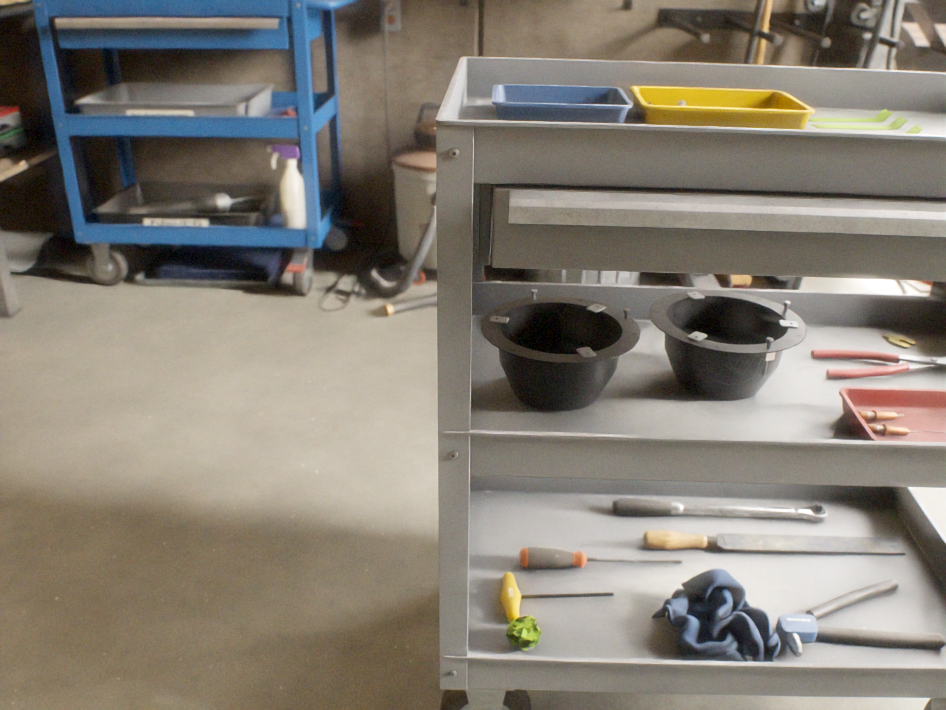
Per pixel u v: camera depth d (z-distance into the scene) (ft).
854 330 4.336
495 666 3.568
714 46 9.003
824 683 3.562
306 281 8.753
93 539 5.254
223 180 9.813
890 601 4.115
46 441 6.240
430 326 8.163
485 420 3.485
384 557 5.170
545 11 8.908
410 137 9.534
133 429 6.416
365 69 9.224
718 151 2.602
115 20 7.570
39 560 5.063
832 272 2.764
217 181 9.821
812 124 3.567
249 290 8.890
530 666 3.562
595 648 3.831
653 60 9.089
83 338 7.806
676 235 2.727
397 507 5.619
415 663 4.422
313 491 5.760
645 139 2.593
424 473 5.975
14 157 8.536
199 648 4.478
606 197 2.625
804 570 4.317
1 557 5.076
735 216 2.585
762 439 3.039
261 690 4.239
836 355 4.016
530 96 3.724
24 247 9.166
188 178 9.814
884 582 4.155
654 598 4.126
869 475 3.098
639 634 3.911
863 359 4.018
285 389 7.014
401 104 9.378
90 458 6.054
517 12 8.921
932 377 3.885
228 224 8.639
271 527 5.405
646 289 4.321
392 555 5.188
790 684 3.569
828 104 3.891
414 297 8.791
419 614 4.743
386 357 7.564
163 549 5.188
